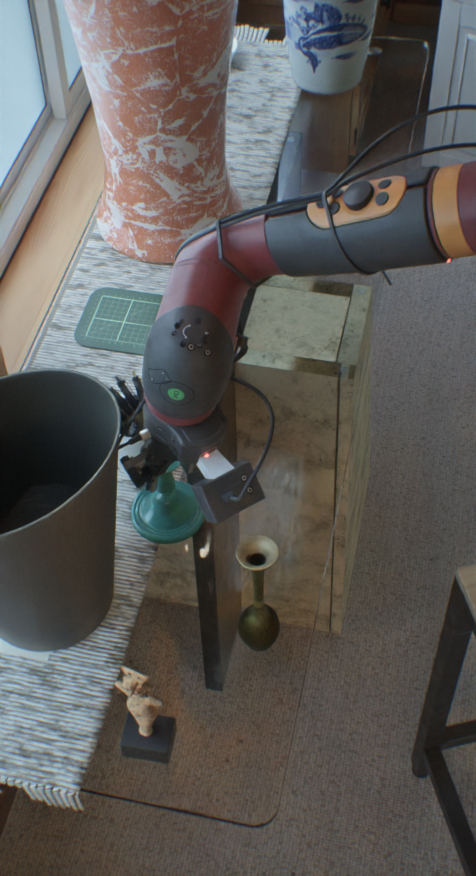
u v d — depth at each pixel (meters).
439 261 1.095
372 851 1.993
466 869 1.843
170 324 1.142
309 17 1.997
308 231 1.131
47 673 1.377
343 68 2.080
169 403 1.176
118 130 1.685
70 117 2.125
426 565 2.367
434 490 2.490
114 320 1.758
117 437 1.226
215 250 1.188
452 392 2.671
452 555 2.381
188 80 1.600
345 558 2.089
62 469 1.402
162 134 1.669
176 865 1.984
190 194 1.774
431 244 1.072
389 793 2.058
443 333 2.794
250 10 2.867
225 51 1.621
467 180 1.044
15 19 1.913
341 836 2.011
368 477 2.493
